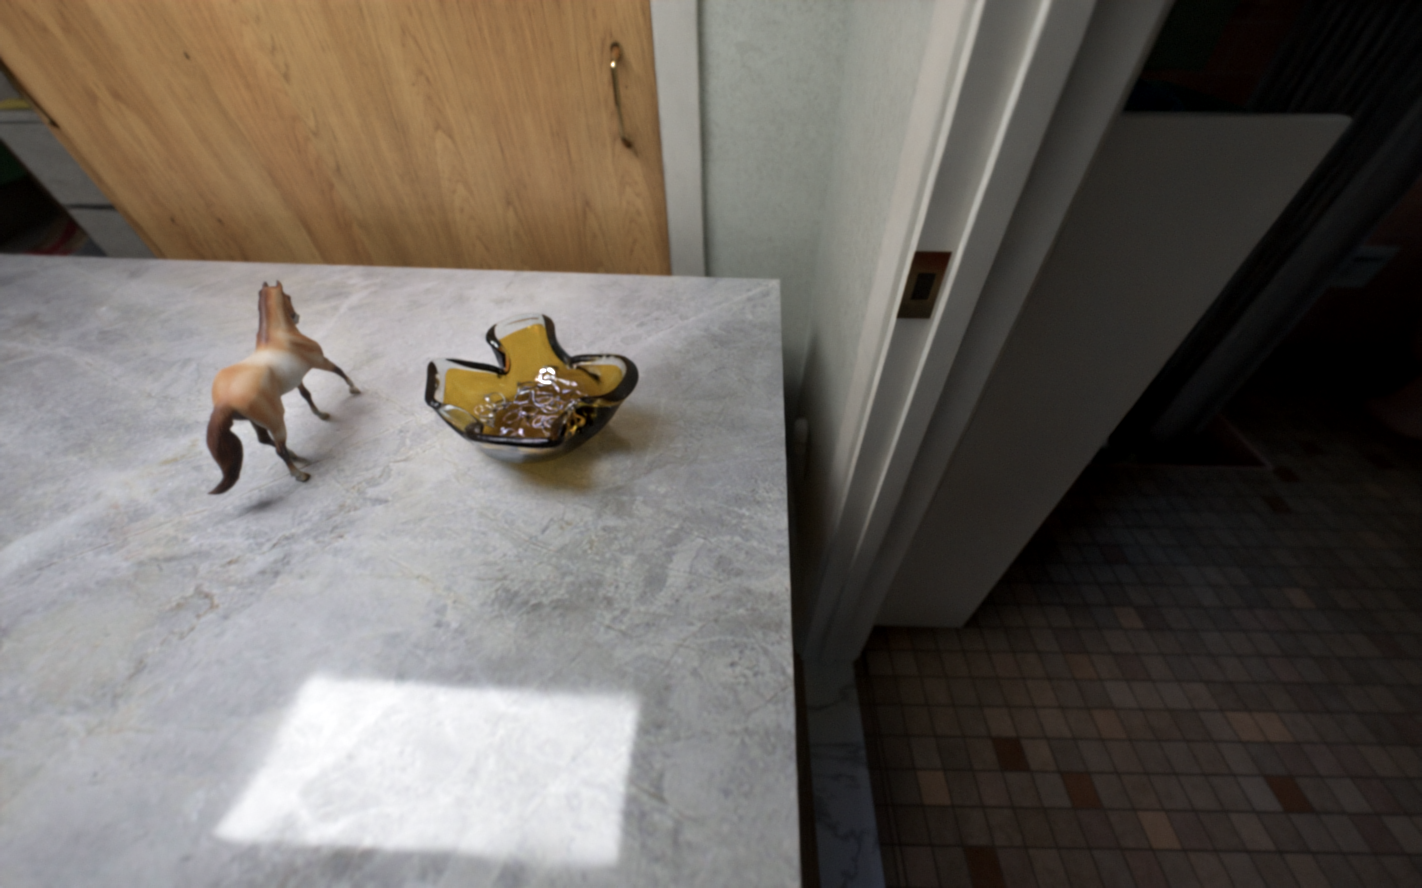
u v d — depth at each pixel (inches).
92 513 20.93
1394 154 44.48
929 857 35.01
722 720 15.59
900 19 20.13
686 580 18.95
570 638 17.37
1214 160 18.60
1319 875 34.48
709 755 14.92
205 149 36.07
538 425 22.93
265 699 15.93
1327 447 63.46
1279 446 63.54
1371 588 49.78
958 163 15.88
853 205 27.78
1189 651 45.24
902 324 20.07
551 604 18.24
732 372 27.93
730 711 15.77
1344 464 61.44
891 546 31.37
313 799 14.11
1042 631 46.44
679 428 24.75
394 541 20.07
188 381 27.06
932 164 16.40
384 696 16.01
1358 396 70.64
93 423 24.72
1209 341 61.63
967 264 17.78
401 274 35.61
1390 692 42.88
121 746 14.99
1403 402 65.08
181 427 24.56
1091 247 21.02
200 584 18.70
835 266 32.59
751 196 36.76
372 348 29.30
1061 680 43.39
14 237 65.92
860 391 23.69
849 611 36.79
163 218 39.72
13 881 12.85
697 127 33.12
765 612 18.08
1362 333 77.97
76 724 15.39
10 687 16.13
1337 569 51.21
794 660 44.45
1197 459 70.63
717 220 38.06
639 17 30.25
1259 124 17.76
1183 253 21.11
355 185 37.57
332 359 28.53
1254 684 43.26
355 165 36.57
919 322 19.99
